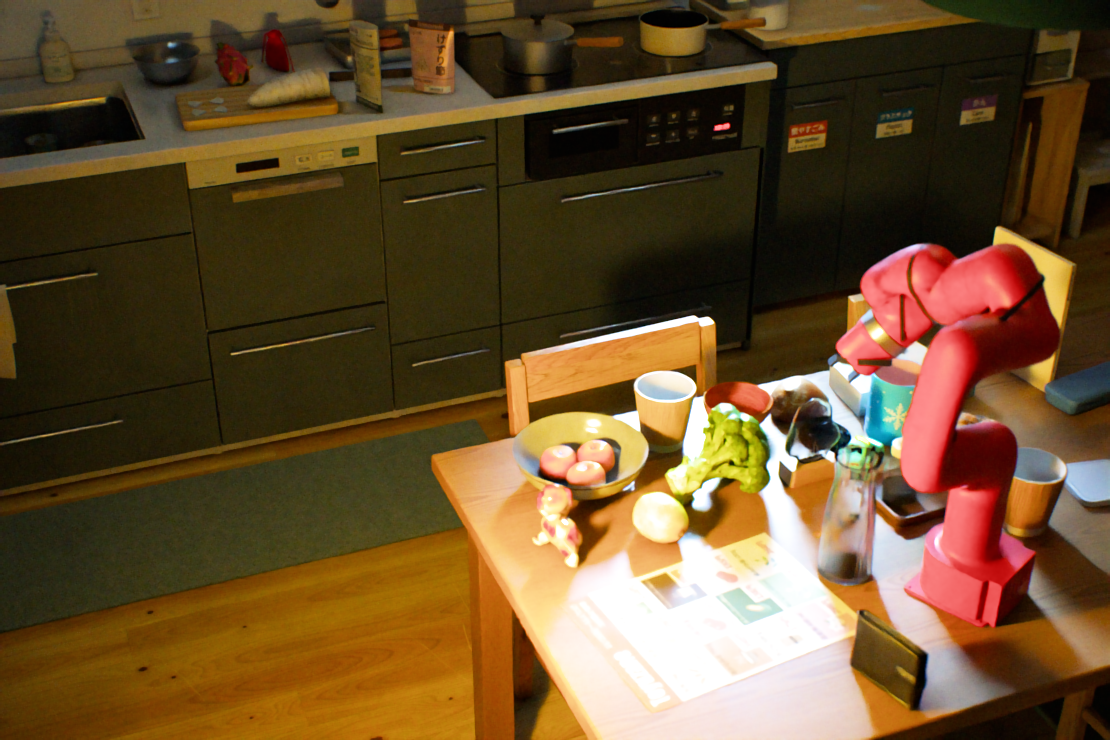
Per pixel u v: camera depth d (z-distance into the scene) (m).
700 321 2.747
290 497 3.586
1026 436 2.529
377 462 3.716
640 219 3.862
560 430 2.470
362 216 3.566
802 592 2.167
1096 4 1.815
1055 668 2.024
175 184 3.357
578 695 1.983
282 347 3.658
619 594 2.165
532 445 2.439
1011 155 4.521
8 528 3.483
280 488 3.620
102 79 3.697
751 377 4.077
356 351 3.740
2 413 3.471
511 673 2.660
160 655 3.099
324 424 3.810
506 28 3.720
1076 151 4.833
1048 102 4.656
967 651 2.055
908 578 2.196
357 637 3.146
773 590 2.171
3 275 3.313
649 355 2.712
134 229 3.373
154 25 3.786
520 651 2.898
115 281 3.416
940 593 2.128
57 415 3.524
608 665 2.034
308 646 3.122
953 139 4.343
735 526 2.310
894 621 2.111
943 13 4.140
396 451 3.759
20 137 3.662
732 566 2.221
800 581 2.189
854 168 4.262
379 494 3.595
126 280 3.425
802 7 4.197
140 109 3.510
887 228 4.414
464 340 3.843
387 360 3.786
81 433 3.570
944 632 2.090
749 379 4.068
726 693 1.985
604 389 4.026
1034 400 2.631
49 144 3.585
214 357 3.603
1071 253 4.743
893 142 4.268
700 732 1.922
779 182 4.189
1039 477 2.307
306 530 3.470
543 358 2.624
